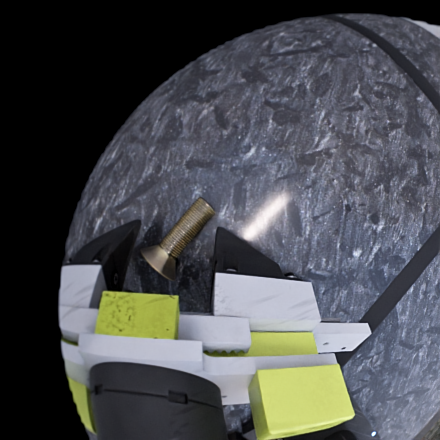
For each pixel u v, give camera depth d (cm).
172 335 5.2
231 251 10.7
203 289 14.2
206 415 5.6
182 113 8.9
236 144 11.9
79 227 6.8
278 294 9.4
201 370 5.8
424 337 25.3
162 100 7.0
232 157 12.2
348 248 18.1
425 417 31.7
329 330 11.1
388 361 24.0
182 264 13.0
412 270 21.5
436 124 17.4
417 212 19.7
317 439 22.0
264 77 10.4
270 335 9.1
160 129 8.6
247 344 7.5
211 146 11.2
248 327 7.8
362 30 10.1
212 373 6.3
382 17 8.5
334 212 16.6
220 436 5.9
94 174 5.7
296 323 9.5
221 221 13.4
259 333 8.9
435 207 20.4
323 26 8.7
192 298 14.0
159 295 5.5
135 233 9.3
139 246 11.1
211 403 6.1
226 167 12.3
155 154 9.3
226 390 7.7
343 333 11.4
